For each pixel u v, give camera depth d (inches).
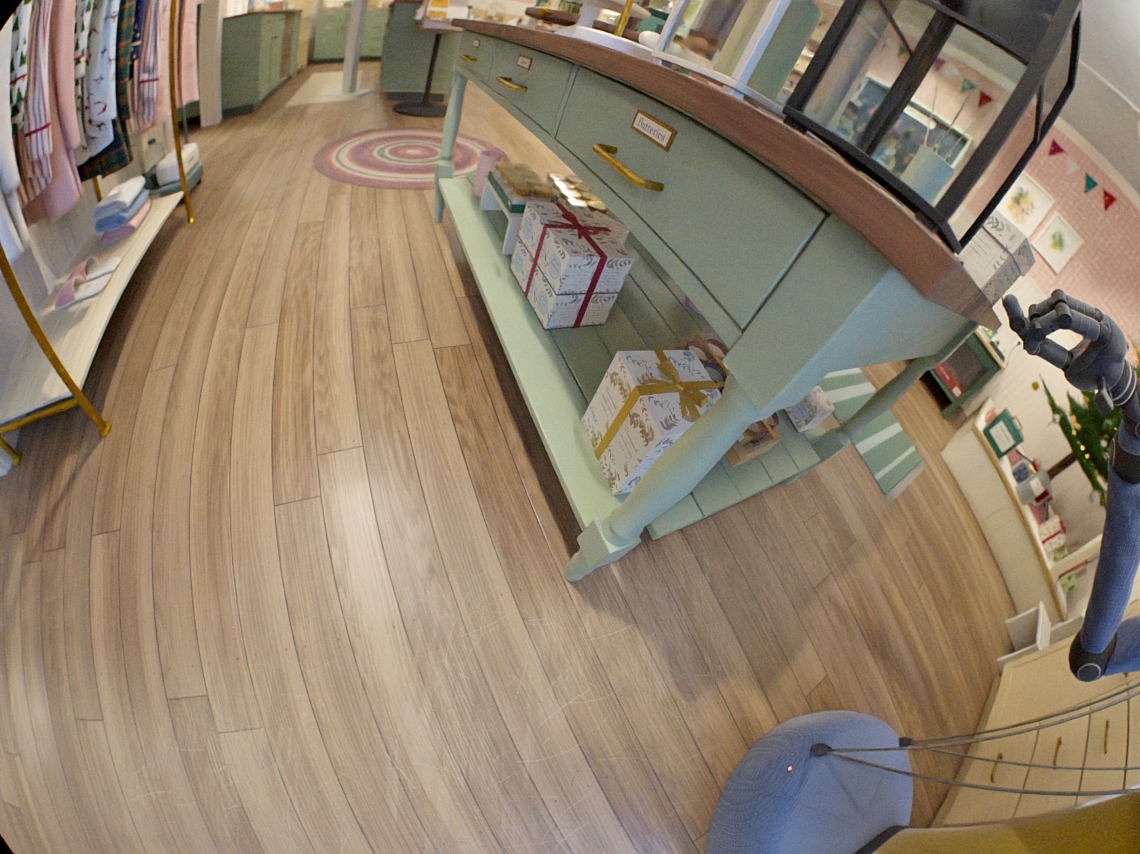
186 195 34.01
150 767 9.20
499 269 37.56
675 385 24.05
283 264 39.10
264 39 53.48
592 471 27.57
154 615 15.97
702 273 12.82
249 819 11.41
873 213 6.36
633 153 14.16
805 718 26.41
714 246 12.07
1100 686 13.19
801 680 30.73
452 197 44.08
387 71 82.26
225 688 16.30
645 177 13.97
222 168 48.13
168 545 19.25
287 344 33.37
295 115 71.38
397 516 28.72
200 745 12.83
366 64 136.73
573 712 24.54
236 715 15.64
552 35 14.53
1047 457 72.24
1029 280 68.24
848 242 8.15
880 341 14.32
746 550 37.62
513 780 20.37
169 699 13.37
